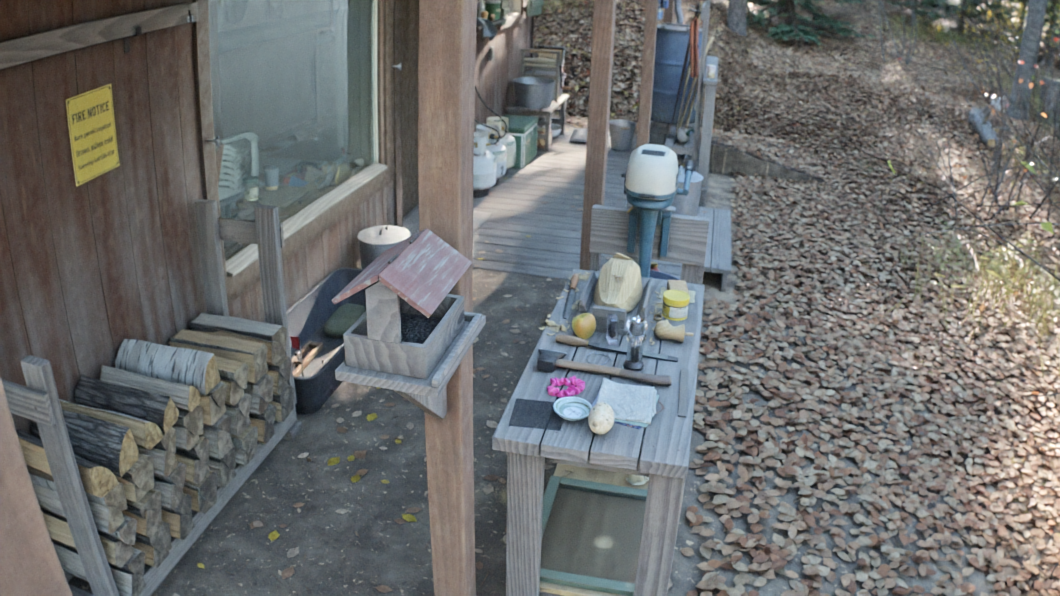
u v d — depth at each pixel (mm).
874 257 6145
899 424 3829
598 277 2573
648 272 3180
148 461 2157
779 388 3936
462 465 1778
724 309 4557
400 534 2707
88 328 2391
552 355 2197
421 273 1390
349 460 3077
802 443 3445
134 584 2086
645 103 6082
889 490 3287
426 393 1360
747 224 6808
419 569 2553
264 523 2686
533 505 1971
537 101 7442
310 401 3318
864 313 5217
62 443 1801
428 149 1513
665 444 1869
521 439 1864
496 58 7073
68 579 2209
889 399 4030
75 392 2316
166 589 2317
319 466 3028
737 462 3275
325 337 3994
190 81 2799
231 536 2601
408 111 5521
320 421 3316
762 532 2893
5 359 1997
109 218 2444
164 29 2577
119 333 2564
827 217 7095
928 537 3016
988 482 3423
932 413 4045
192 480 2427
